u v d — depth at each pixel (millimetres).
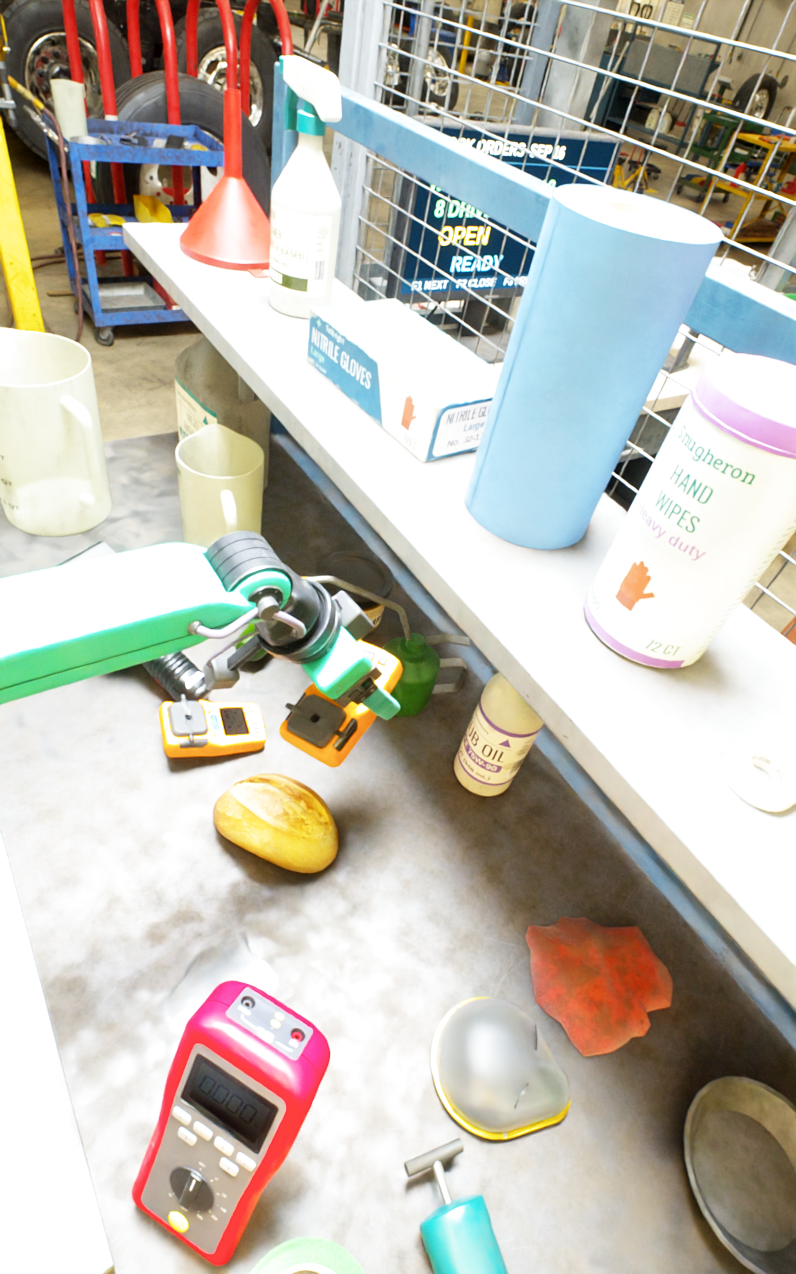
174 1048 622
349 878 763
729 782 464
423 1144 602
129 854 741
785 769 464
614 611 523
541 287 495
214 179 4033
